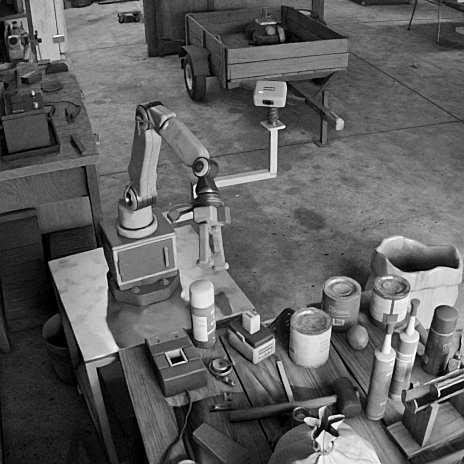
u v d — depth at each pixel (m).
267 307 2.999
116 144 4.574
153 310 1.894
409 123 4.877
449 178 4.095
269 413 1.506
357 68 6.038
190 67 5.071
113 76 5.903
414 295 2.675
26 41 4.370
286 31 5.462
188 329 1.823
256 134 4.689
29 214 3.392
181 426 1.501
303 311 1.677
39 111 2.326
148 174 1.683
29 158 2.361
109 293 1.964
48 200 2.434
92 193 2.456
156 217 1.936
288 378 1.637
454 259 2.782
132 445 1.775
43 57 5.877
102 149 4.506
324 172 4.164
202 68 4.948
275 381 1.629
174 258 1.922
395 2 8.582
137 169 1.682
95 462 2.232
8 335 2.758
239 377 1.644
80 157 2.357
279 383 1.623
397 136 4.661
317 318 1.660
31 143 2.379
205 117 4.979
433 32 7.314
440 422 1.472
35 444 2.293
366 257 3.339
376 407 1.483
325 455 1.139
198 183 1.416
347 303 1.725
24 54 4.218
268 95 1.780
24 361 2.680
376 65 6.130
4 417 2.402
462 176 4.121
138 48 6.697
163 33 6.303
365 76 5.834
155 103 1.539
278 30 5.055
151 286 1.920
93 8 8.546
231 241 3.479
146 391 1.599
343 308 1.734
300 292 3.094
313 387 1.608
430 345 1.592
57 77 3.182
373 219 3.662
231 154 4.402
